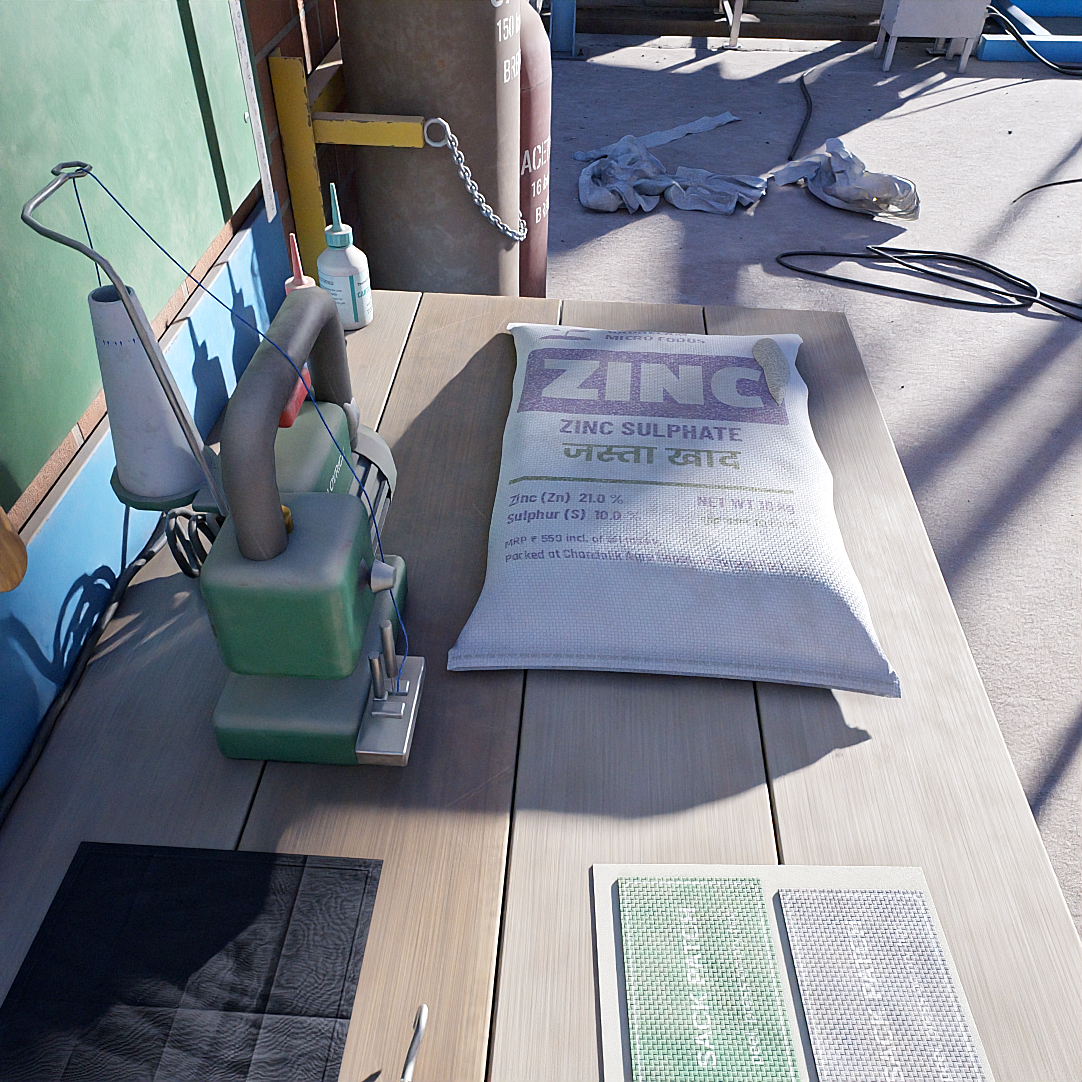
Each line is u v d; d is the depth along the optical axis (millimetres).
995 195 3685
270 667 574
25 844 614
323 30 1321
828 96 4574
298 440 626
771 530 758
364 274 1084
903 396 2614
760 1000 545
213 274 953
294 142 1160
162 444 612
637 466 816
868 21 5641
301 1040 527
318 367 651
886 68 4872
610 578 727
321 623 545
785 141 4108
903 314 2965
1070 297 3062
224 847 614
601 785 653
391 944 568
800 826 632
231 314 994
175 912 580
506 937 572
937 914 589
